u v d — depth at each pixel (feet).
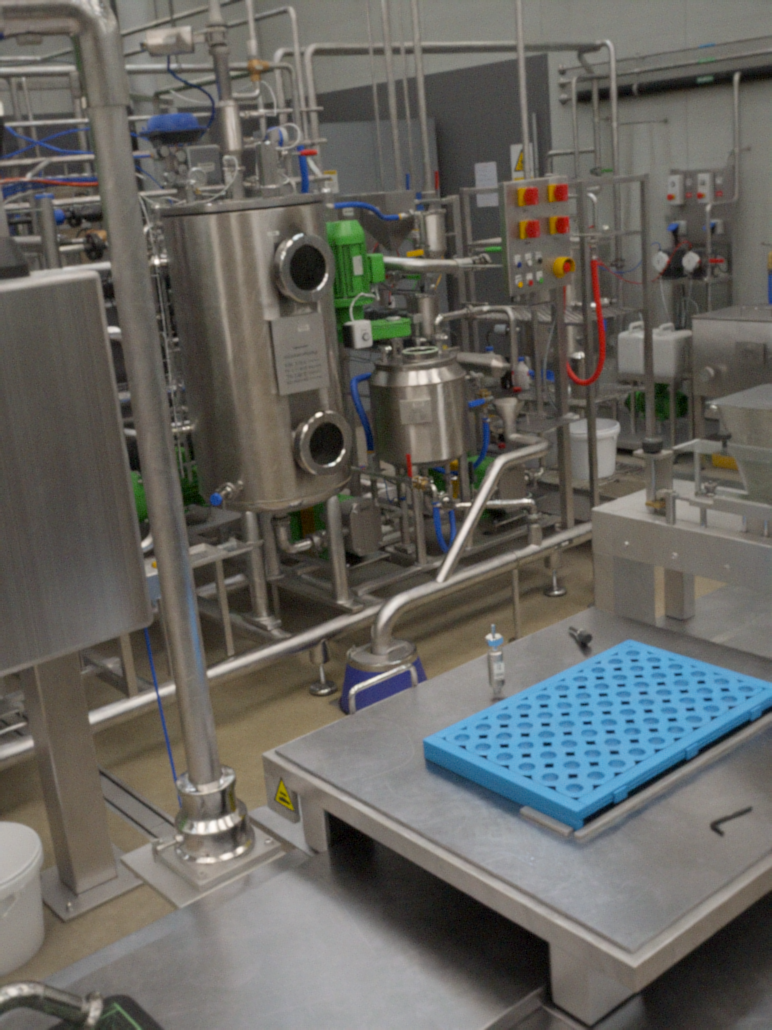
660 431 23.128
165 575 5.218
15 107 20.129
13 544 4.951
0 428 4.832
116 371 17.519
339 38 30.025
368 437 15.615
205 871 5.434
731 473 21.198
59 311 4.912
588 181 15.825
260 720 13.248
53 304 4.890
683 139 22.981
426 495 15.260
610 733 5.458
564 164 25.413
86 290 4.973
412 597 13.307
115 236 4.799
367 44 18.699
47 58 22.703
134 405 5.018
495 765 5.184
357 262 14.442
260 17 17.786
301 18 30.988
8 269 4.873
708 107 22.386
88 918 9.917
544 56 25.104
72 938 9.670
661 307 24.378
